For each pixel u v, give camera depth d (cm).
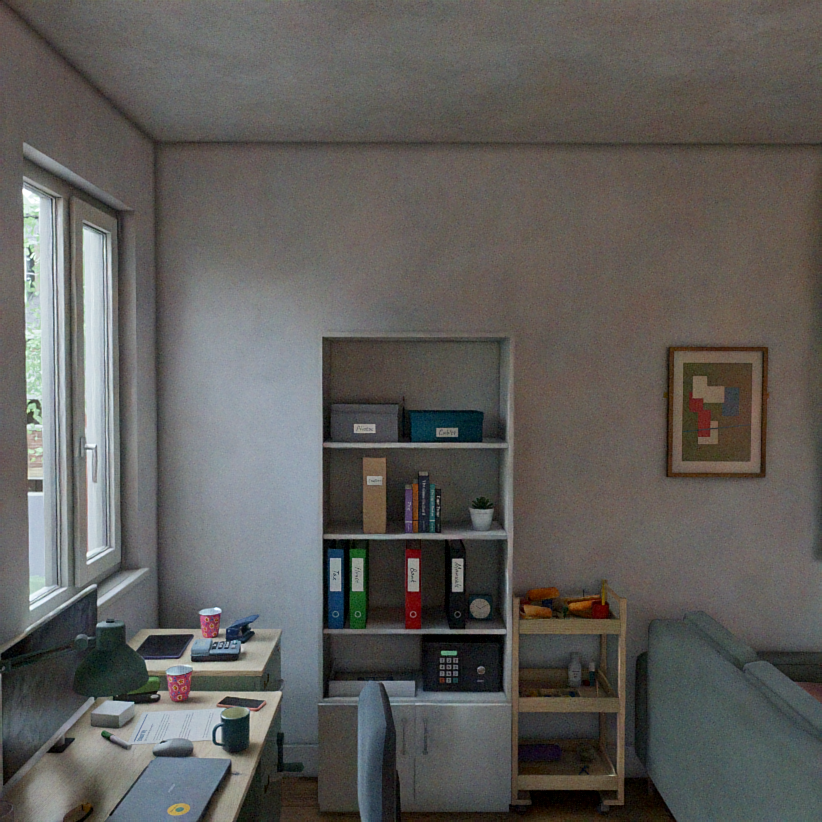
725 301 333.0
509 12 211.5
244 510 336.1
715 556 337.2
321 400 300.7
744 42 230.0
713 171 330.8
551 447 335.3
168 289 332.4
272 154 330.2
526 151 330.4
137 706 241.4
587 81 260.6
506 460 308.4
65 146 243.5
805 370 334.2
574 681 326.4
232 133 317.4
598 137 321.2
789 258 332.3
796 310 333.2
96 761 206.8
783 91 269.1
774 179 331.0
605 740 333.9
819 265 332.5
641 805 317.3
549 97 275.6
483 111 290.3
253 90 269.7
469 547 333.6
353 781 304.5
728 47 233.5
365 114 294.0
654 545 337.0
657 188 331.1
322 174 330.6
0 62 204.3
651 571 337.4
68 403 263.6
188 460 335.2
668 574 337.5
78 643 152.4
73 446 266.3
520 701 304.2
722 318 333.3
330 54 239.4
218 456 335.2
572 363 333.9
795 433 335.2
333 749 304.0
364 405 303.9
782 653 323.6
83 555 271.0
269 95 274.5
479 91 270.0
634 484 336.0
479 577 334.1
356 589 304.6
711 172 330.9
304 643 338.4
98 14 213.5
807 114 292.5
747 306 333.1
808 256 332.3
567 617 316.1
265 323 333.0
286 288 332.4
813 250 332.2
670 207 331.4
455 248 331.9
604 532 336.7
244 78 258.9
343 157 330.3
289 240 331.6
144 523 318.7
